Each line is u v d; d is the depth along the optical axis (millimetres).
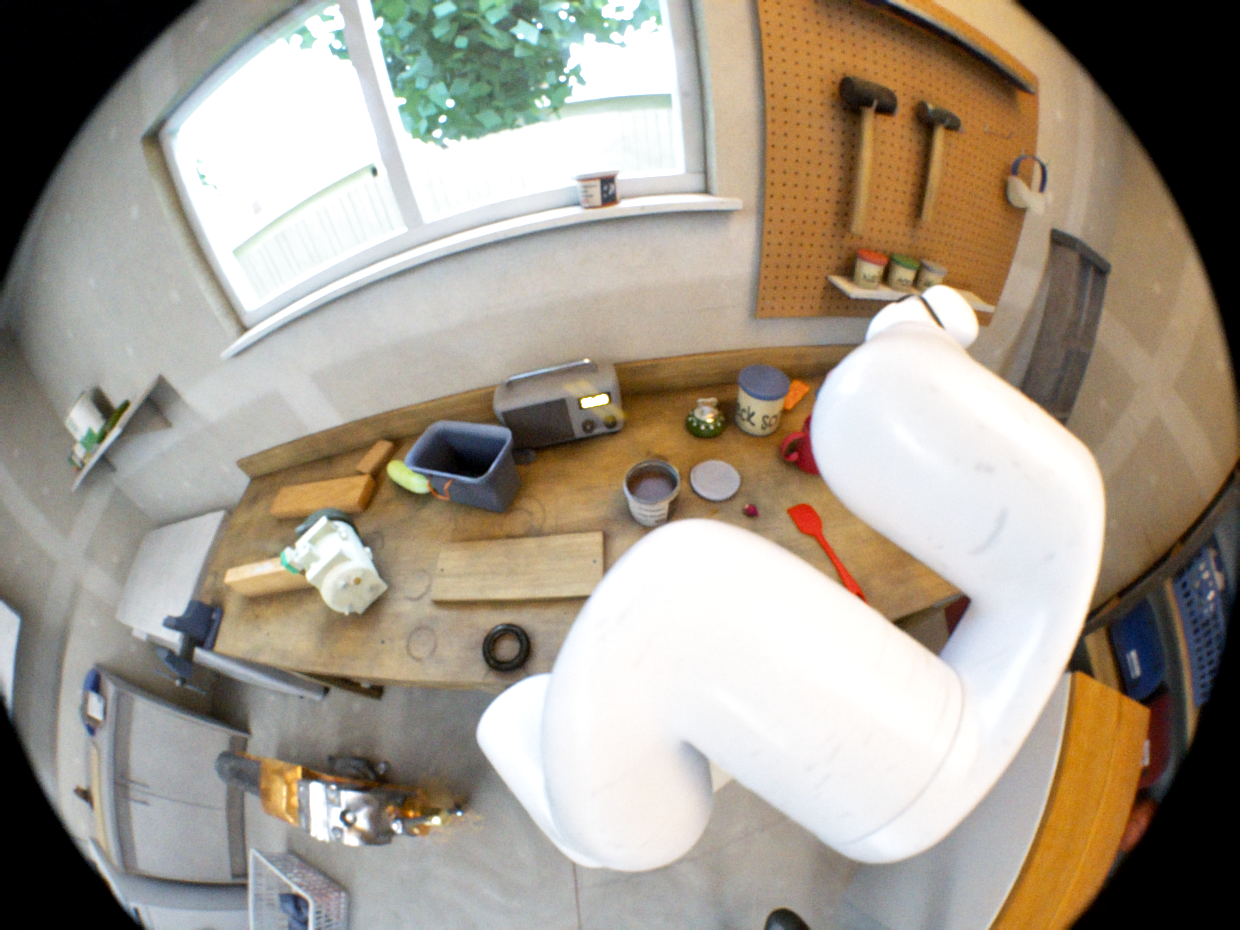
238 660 903
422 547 712
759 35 282
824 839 83
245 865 652
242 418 812
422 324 720
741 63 337
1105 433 594
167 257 369
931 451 93
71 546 507
